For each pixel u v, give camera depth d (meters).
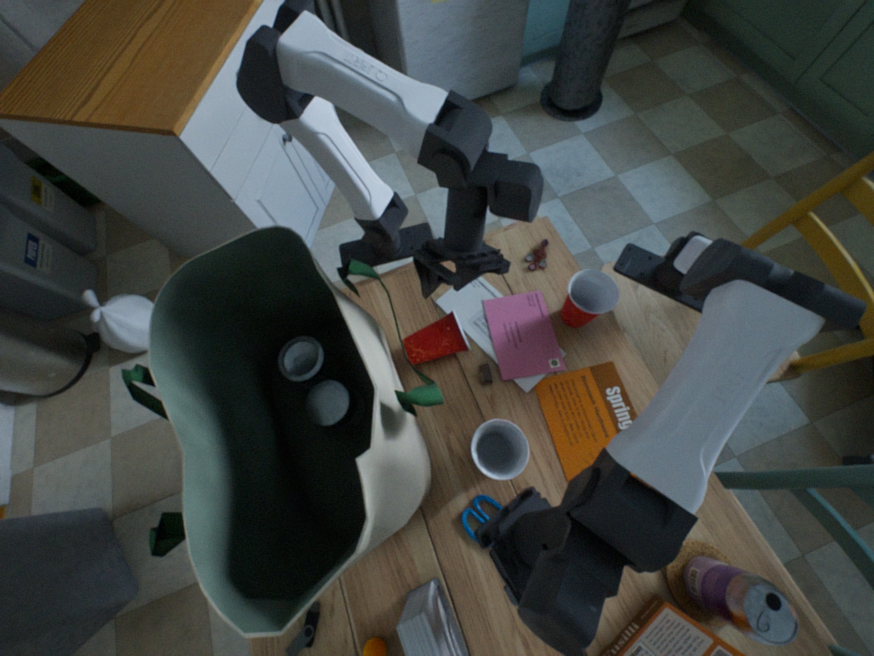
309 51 0.389
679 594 0.516
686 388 0.296
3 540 1.000
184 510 0.314
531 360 0.661
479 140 0.415
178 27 1.106
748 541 0.538
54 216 1.615
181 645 1.158
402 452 0.411
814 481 0.608
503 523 0.426
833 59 1.549
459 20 1.566
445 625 0.499
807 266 1.478
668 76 1.948
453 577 0.549
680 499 0.284
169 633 1.173
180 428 0.358
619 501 0.294
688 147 1.756
